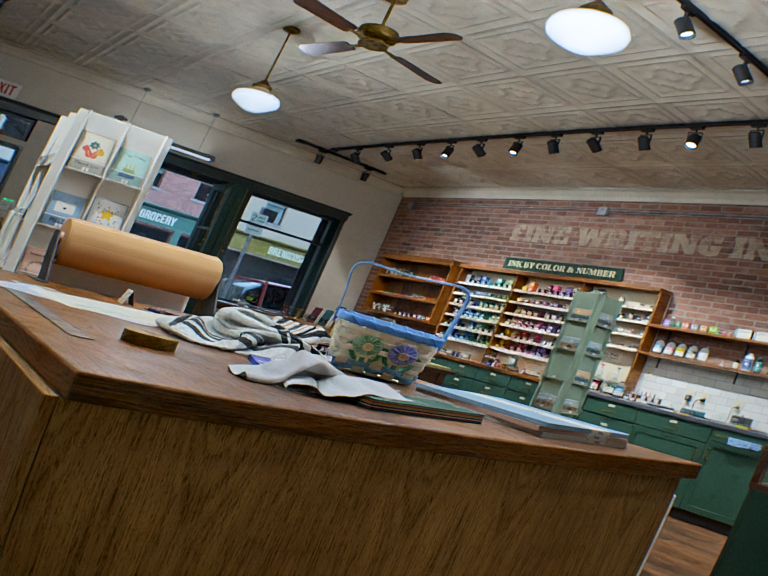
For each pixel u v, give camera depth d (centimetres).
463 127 650.5
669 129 520.8
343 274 967.6
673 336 623.9
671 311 634.8
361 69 559.5
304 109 713.2
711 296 610.8
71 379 53.7
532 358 726.5
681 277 640.0
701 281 623.7
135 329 85.5
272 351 110.0
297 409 64.8
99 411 56.4
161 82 732.0
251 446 64.4
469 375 699.1
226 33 544.6
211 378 70.5
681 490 500.1
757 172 554.6
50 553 55.2
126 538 58.8
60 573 55.8
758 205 607.5
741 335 560.2
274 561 67.3
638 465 94.8
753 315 575.6
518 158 706.4
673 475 100.2
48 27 619.6
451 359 729.4
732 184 607.8
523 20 404.3
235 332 113.5
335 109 688.1
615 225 717.1
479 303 810.9
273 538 66.9
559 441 91.7
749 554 231.2
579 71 458.6
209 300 190.4
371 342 122.4
